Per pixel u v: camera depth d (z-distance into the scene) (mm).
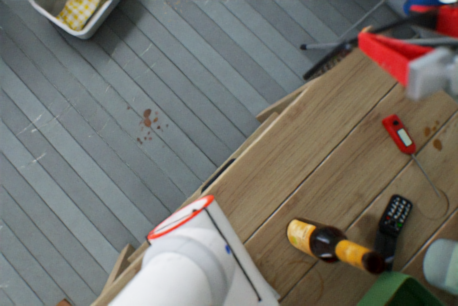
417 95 275
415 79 268
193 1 1505
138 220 1377
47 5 1473
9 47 1488
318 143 656
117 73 1464
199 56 1469
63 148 1422
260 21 1488
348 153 652
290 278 622
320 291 618
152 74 1461
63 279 1350
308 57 1462
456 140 653
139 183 1398
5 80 1467
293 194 643
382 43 314
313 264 626
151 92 1450
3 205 1394
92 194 1394
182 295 321
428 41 946
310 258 626
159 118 1434
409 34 1470
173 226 426
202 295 344
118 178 1402
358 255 425
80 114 1442
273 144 657
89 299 1338
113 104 1445
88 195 1394
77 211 1386
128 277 627
